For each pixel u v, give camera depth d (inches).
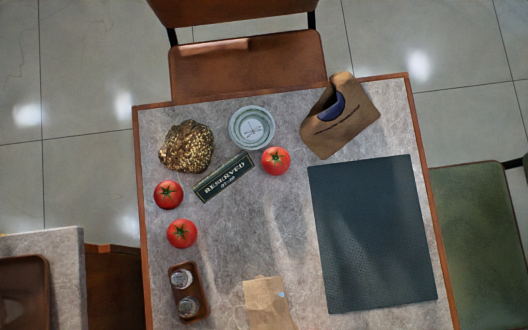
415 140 38.61
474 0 73.90
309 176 37.94
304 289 36.16
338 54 72.07
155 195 36.03
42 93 70.91
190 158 36.84
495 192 49.03
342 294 36.01
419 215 37.25
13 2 74.12
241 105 39.29
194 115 39.13
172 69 52.33
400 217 37.23
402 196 37.58
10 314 29.97
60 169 68.45
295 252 36.75
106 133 69.56
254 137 38.36
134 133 38.84
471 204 48.62
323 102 38.15
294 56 52.24
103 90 70.98
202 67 51.94
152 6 44.92
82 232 32.08
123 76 71.44
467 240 47.92
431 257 36.63
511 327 46.52
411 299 35.91
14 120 70.03
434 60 71.80
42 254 30.98
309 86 39.65
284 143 38.59
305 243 36.89
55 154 68.92
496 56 71.91
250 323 34.99
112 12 73.69
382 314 35.75
